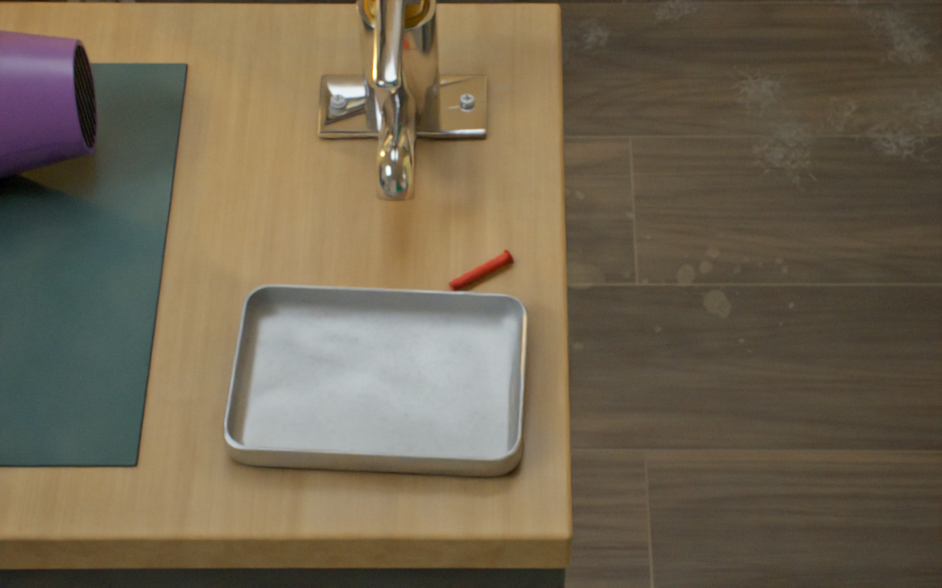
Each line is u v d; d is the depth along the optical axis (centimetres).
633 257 203.7
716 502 186.5
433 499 85.4
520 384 86.8
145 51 101.2
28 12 102.8
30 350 90.1
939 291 200.6
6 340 90.5
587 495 187.1
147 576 91.7
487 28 101.8
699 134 213.3
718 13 223.8
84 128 93.2
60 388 88.9
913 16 223.0
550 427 87.5
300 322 90.8
